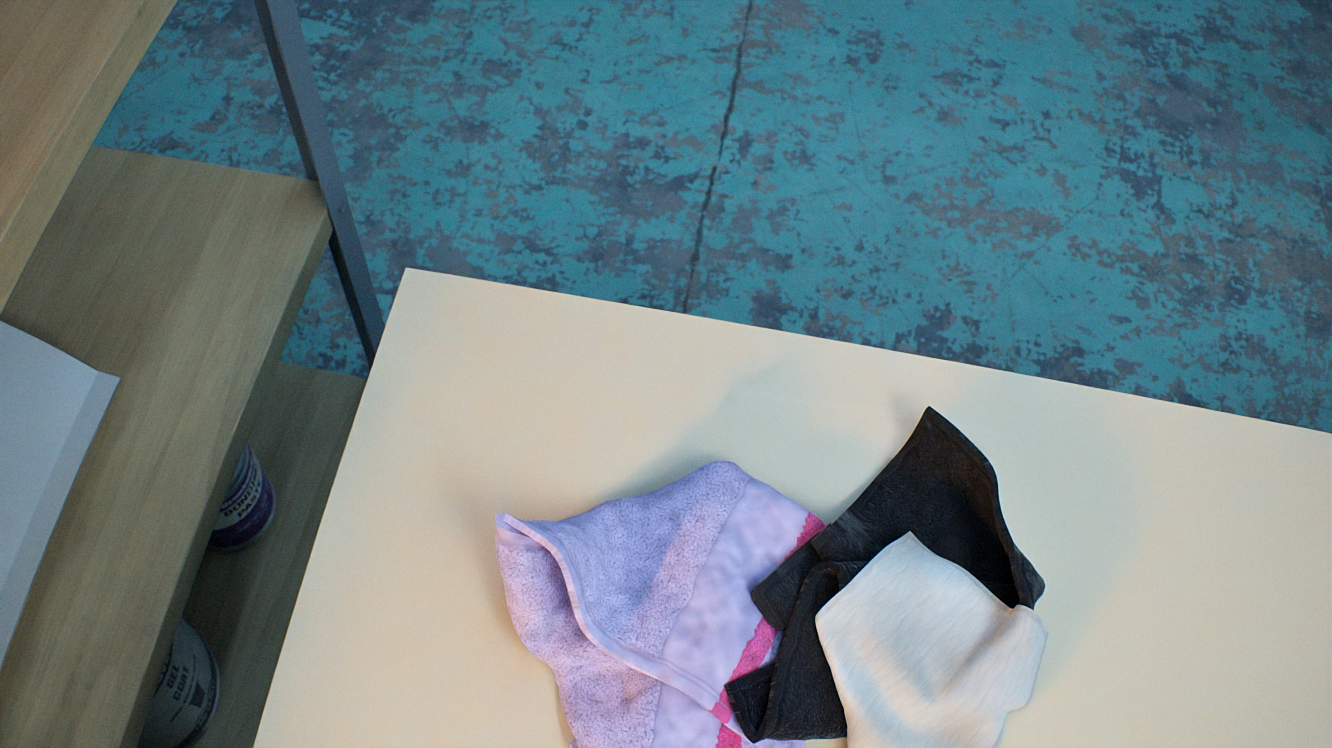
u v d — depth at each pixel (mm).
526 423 721
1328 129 1868
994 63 1893
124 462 935
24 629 861
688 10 1924
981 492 684
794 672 622
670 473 708
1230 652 659
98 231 1047
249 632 1256
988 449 721
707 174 1755
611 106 1815
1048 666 655
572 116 1803
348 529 684
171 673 1086
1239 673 653
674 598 631
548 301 764
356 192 1723
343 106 1805
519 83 1834
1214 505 706
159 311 1006
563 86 1833
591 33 1892
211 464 937
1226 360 1628
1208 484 713
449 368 738
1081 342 1634
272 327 1001
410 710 634
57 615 869
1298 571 685
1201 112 1865
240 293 1017
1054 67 1896
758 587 630
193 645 1161
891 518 692
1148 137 1830
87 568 889
